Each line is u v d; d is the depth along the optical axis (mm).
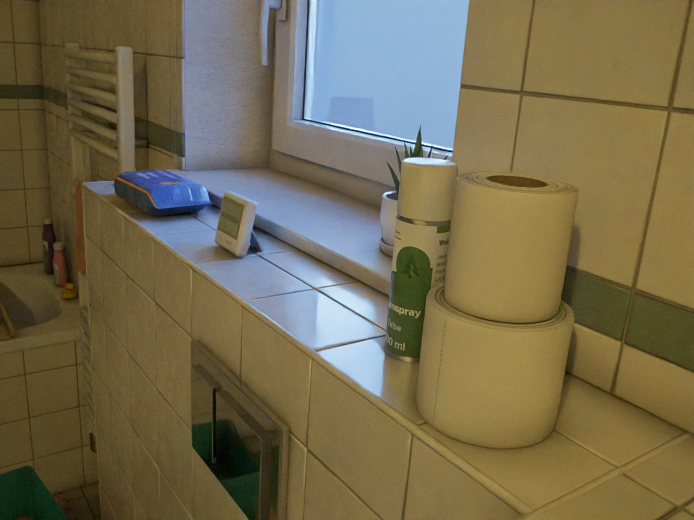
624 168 553
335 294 796
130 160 1455
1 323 2037
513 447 496
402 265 608
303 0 1303
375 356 637
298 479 692
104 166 1883
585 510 432
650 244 542
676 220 521
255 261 900
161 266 975
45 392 2059
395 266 617
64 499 2152
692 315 519
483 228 467
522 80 632
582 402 575
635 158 544
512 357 472
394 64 1117
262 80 1433
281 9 1314
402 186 595
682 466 488
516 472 468
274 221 1022
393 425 540
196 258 896
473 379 484
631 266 559
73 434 2152
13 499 1383
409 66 1086
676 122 512
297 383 669
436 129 1051
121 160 1447
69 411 2123
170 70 1376
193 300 882
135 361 1159
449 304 510
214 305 824
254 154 1472
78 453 2182
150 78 1482
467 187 474
